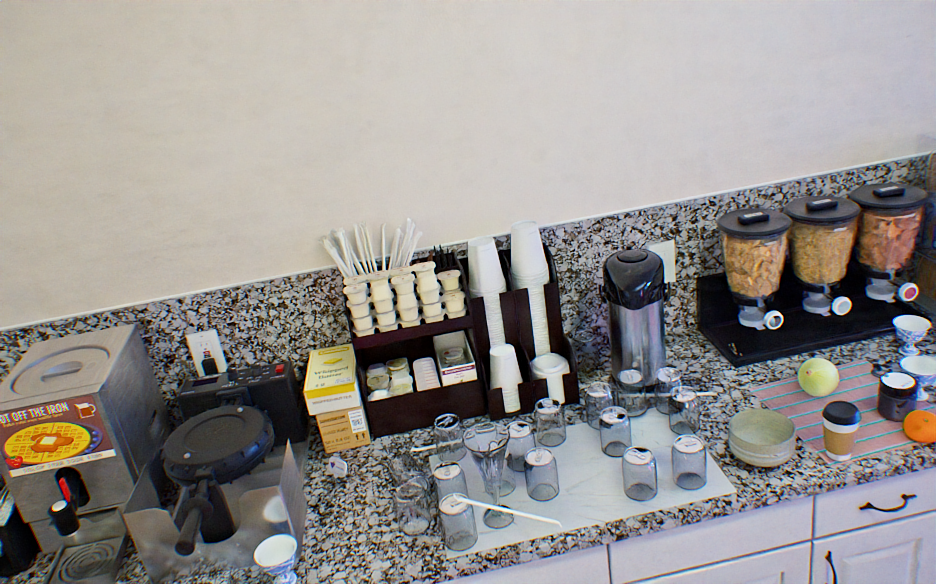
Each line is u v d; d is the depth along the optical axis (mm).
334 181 1730
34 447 1448
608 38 1710
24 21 1509
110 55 1558
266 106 1645
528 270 1759
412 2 1614
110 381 1493
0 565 1528
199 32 1568
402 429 1765
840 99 1857
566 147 1790
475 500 1521
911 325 1788
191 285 1767
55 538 1534
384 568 1388
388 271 1709
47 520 1516
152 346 1787
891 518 1532
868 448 1501
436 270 1743
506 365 1737
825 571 1559
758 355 1818
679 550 1471
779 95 1828
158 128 1626
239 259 1762
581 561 1440
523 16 1662
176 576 1430
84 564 1489
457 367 1735
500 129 1748
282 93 1640
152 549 1401
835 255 1768
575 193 1837
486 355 1810
